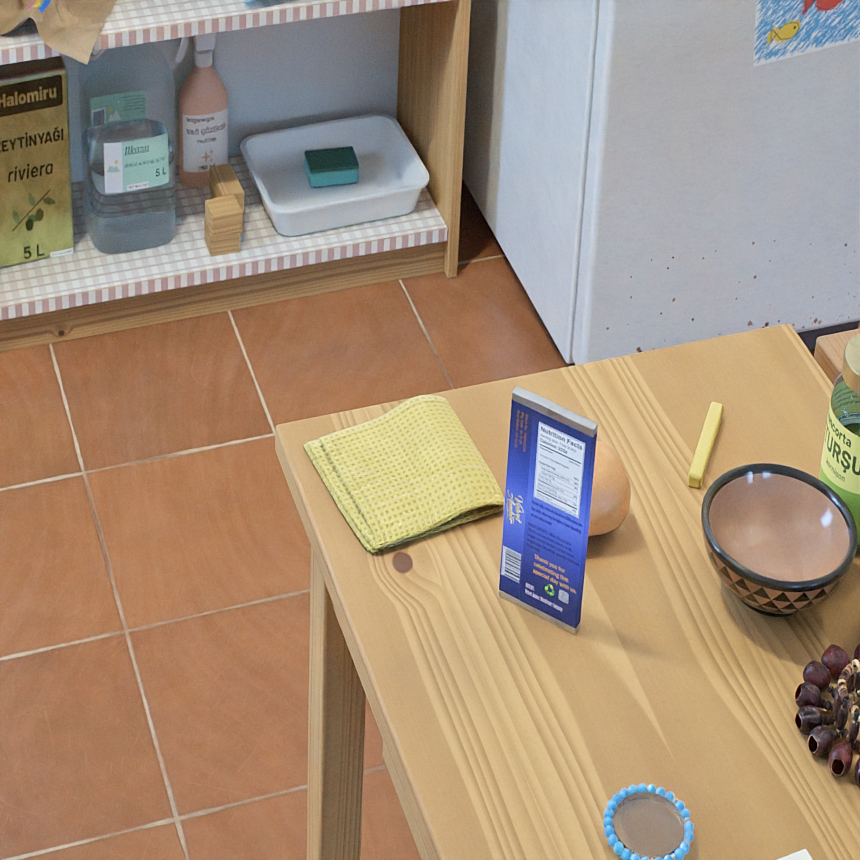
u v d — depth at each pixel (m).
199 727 2.819
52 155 3.392
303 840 2.681
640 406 2.013
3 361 3.405
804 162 3.324
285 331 3.513
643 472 1.937
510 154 3.553
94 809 2.697
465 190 3.880
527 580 1.773
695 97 3.189
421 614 1.776
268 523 3.143
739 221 3.329
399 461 1.907
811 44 3.224
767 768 1.663
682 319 3.377
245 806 2.718
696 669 1.745
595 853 1.587
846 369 1.813
